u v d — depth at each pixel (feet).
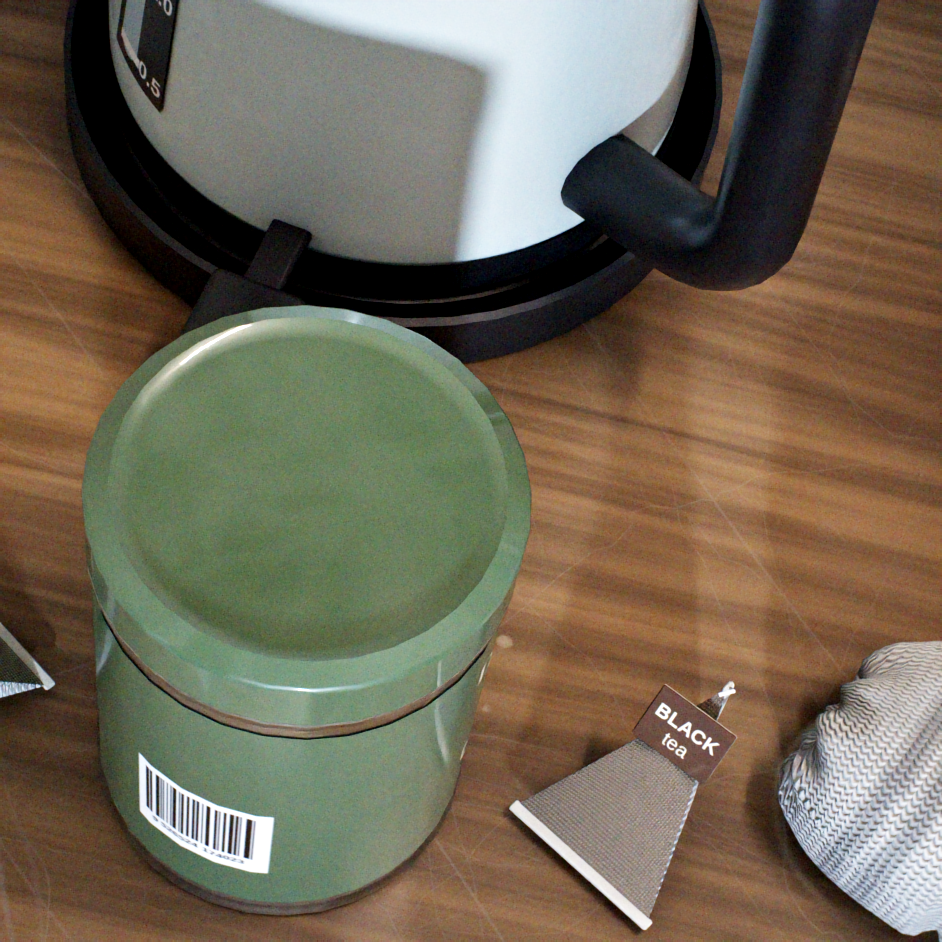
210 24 1.963
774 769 2.036
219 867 1.856
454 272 2.129
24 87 2.295
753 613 2.105
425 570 1.601
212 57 1.988
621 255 2.181
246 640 1.561
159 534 1.594
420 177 2.018
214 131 2.049
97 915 1.915
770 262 1.939
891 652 1.967
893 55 2.425
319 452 1.636
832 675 2.084
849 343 2.251
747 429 2.195
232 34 1.952
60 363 2.154
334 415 1.651
